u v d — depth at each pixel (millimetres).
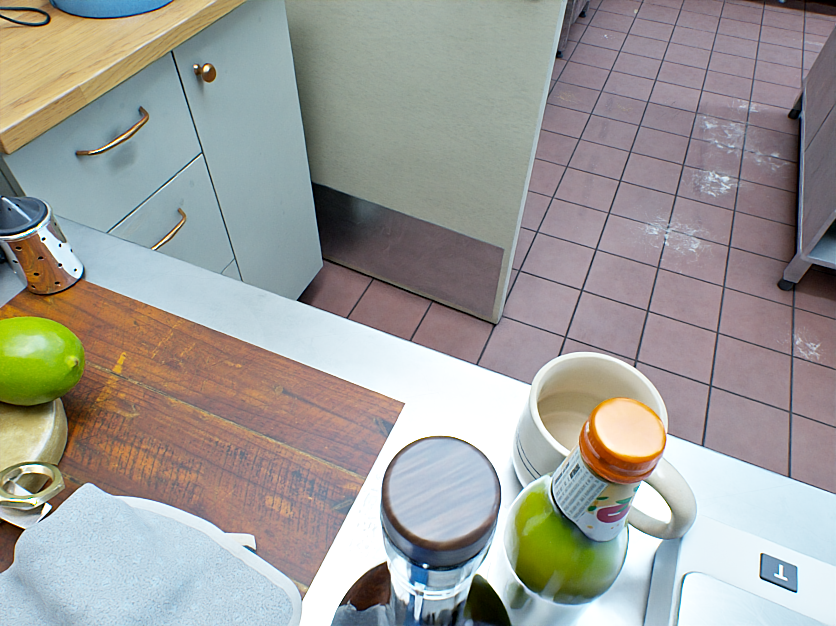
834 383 1612
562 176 2168
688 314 1753
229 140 1113
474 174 1351
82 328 509
